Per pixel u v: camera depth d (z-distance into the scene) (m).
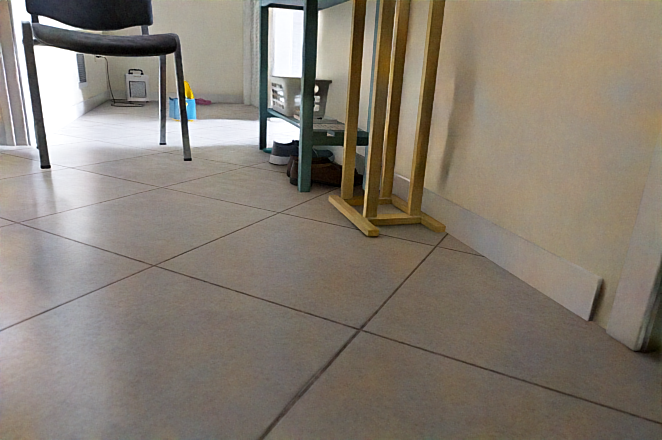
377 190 1.234
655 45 0.694
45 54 2.400
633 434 0.560
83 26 1.969
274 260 0.999
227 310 0.786
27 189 1.406
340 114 2.040
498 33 1.027
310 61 1.430
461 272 0.994
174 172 1.727
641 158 0.722
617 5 0.750
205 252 1.019
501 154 1.035
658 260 0.689
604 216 0.790
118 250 1.003
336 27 2.040
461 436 0.541
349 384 0.619
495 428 0.556
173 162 1.895
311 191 1.575
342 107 2.011
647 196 0.701
